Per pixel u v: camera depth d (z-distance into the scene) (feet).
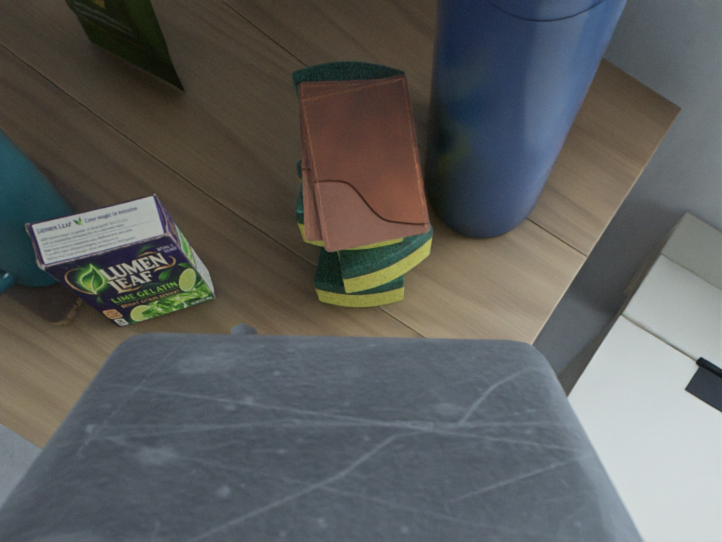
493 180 0.942
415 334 1.131
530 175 0.949
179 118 1.136
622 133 1.121
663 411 1.415
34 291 1.124
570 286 1.960
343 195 0.854
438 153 0.964
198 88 1.135
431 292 1.129
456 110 0.845
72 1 1.024
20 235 0.981
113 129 1.139
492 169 0.917
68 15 1.139
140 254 0.929
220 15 1.134
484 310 1.128
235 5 1.133
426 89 1.127
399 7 1.127
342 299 1.099
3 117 1.142
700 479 1.414
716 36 1.085
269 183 1.134
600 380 1.417
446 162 0.959
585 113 1.122
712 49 1.105
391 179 0.849
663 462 1.416
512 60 0.729
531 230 1.125
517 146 0.866
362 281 1.007
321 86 0.854
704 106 1.193
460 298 1.128
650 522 1.417
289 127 1.132
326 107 0.848
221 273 1.137
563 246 1.124
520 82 0.756
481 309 1.128
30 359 1.145
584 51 0.738
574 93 0.808
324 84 0.854
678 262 1.419
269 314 1.136
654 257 1.451
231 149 1.135
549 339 2.387
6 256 1.006
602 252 1.715
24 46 1.141
